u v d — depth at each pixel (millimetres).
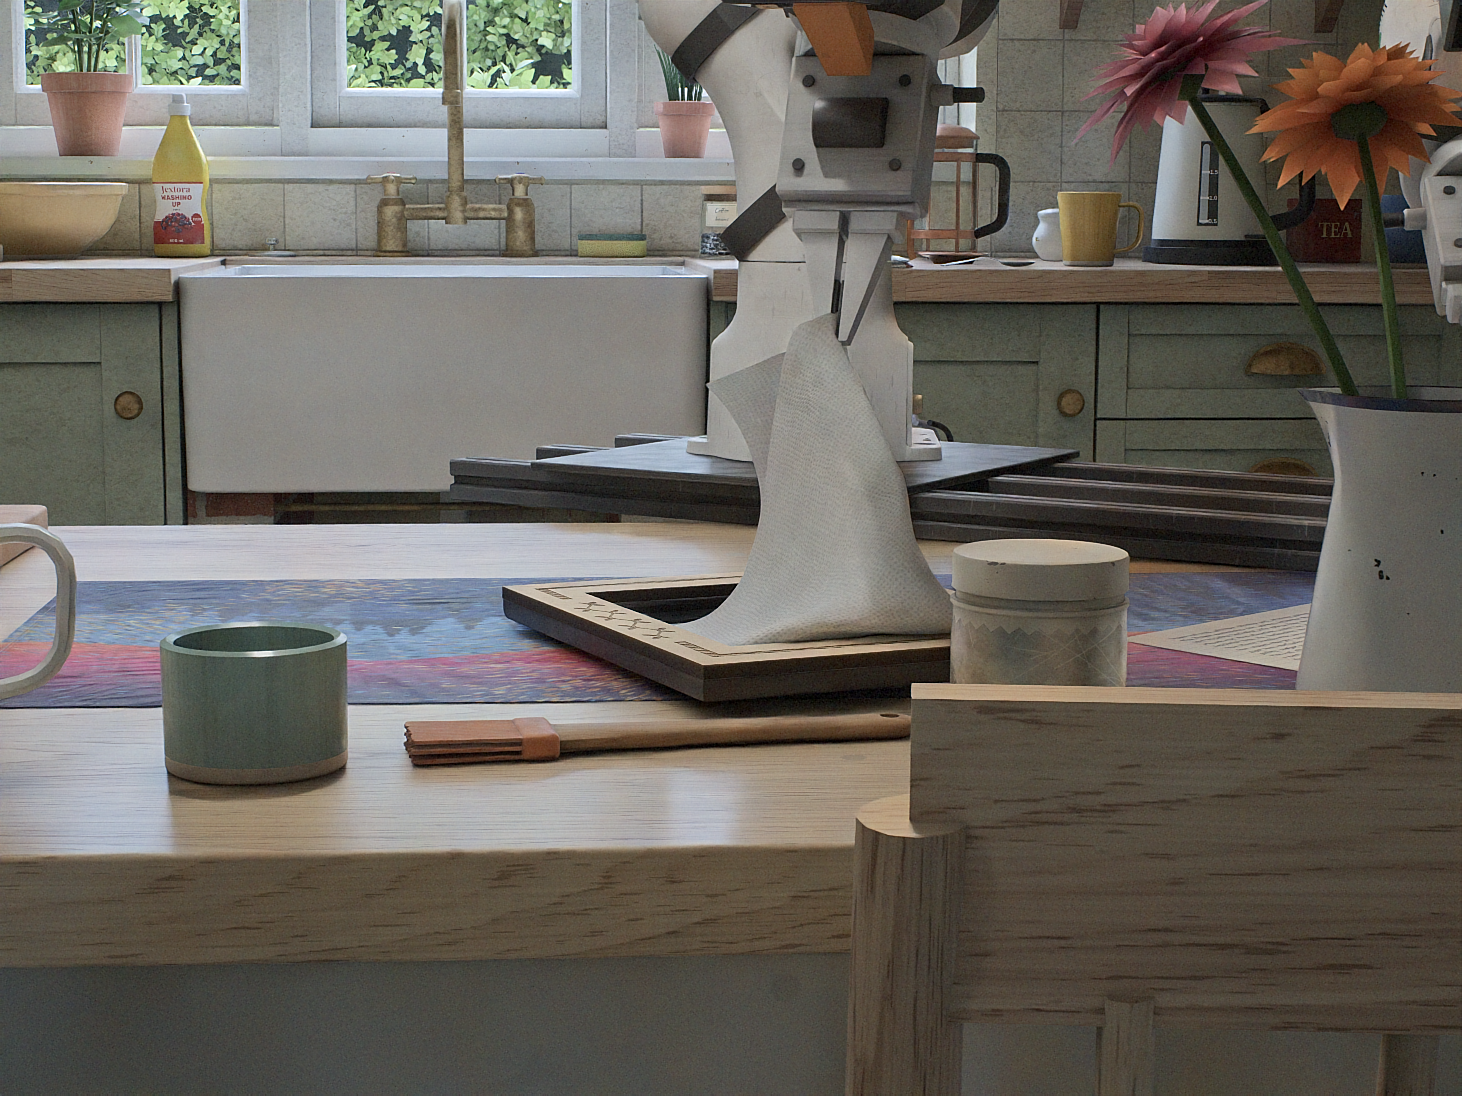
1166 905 551
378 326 2892
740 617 1194
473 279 2893
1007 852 553
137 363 2906
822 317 1201
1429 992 549
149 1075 870
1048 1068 898
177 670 916
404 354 2900
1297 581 1419
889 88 1212
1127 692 557
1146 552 1507
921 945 551
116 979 864
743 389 1239
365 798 897
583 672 1135
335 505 2981
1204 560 1488
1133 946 553
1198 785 547
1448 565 870
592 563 1482
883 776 936
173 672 918
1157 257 3207
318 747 925
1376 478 880
